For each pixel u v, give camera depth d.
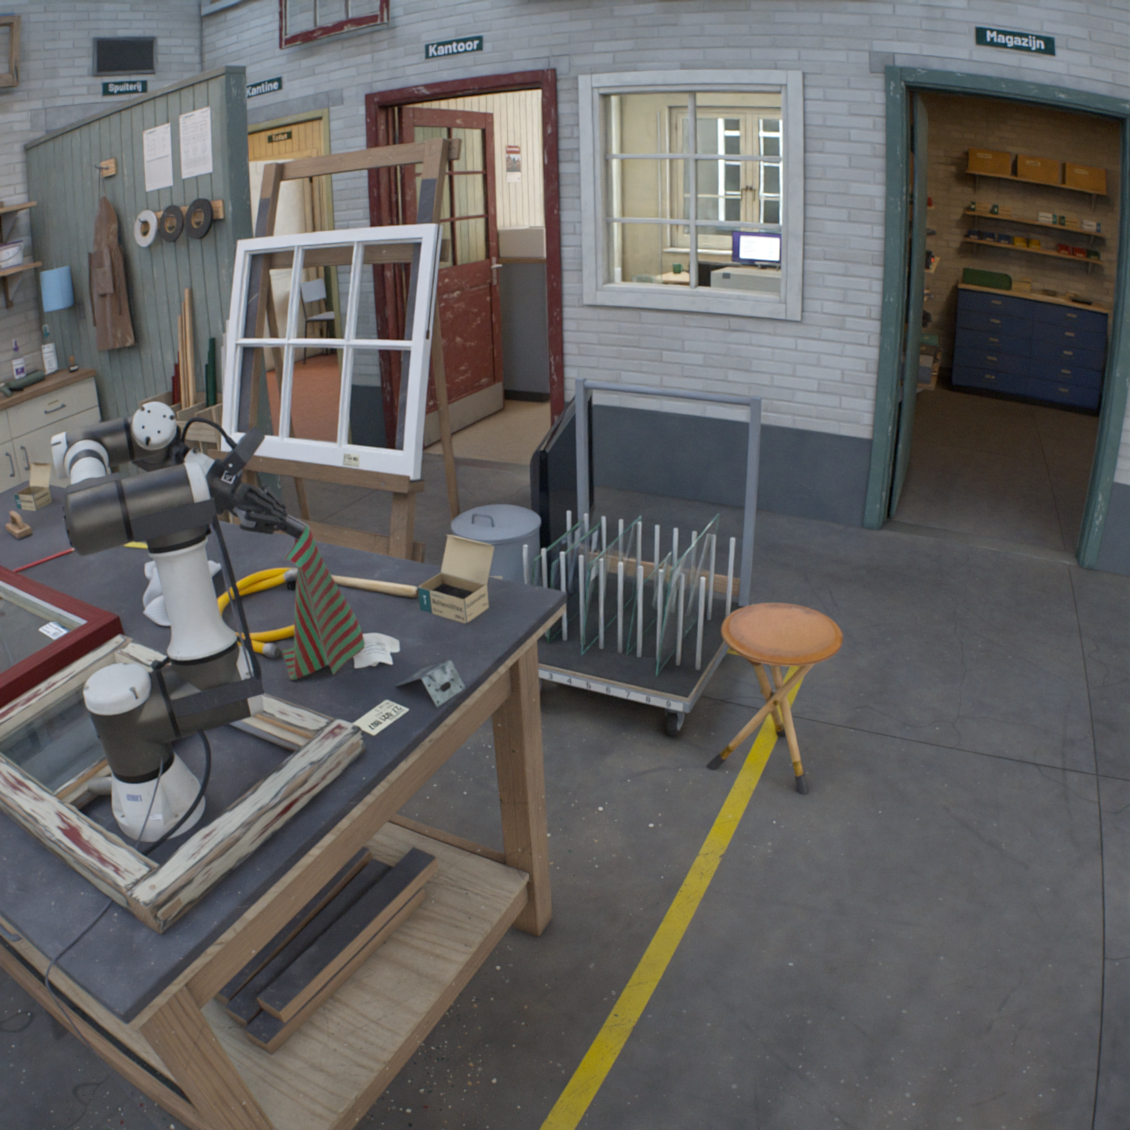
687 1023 1.601
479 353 5.509
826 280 3.548
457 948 1.557
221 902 0.859
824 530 3.916
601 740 2.535
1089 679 2.670
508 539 2.781
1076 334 5.753
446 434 3.056
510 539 2.785
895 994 1.611
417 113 4.345
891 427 3.688
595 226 3.905
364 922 1.517
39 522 1.956
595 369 4.239
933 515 4.070
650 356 4.080
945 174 6.147
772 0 3.067
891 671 2.809
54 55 3.447
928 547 3.723
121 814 0.951
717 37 3.253
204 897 0.864
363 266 4.573
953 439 5.262
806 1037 1.538
